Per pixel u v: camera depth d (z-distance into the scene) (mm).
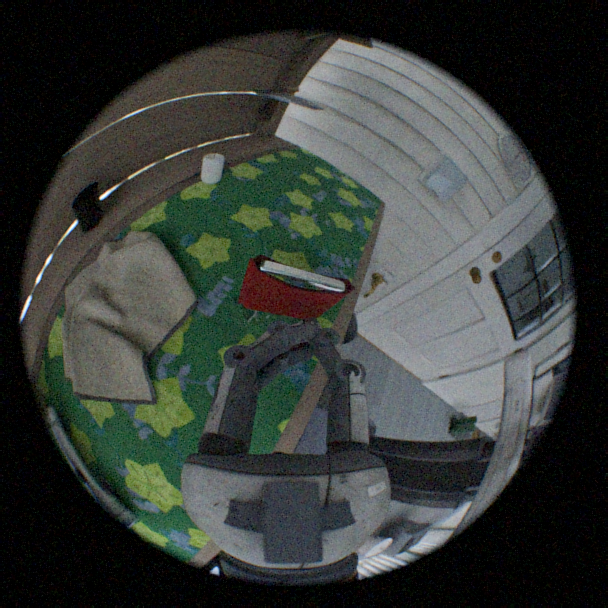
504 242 421
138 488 69
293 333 123
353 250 331
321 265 281
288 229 287
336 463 56
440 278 728
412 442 525
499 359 807
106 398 102
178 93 111
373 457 59
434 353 1153
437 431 1343
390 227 704
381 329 1240
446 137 299
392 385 1339
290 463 55
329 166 489
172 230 207
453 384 1273
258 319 205
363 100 342
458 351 1010
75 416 62
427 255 705
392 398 1290
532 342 502
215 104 221
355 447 70
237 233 245
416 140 384
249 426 91
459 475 230
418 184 511
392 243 750
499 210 349
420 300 907
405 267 808
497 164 210
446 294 790
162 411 131
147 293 165
